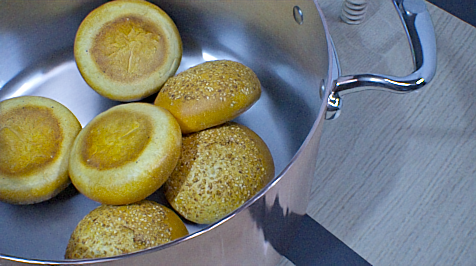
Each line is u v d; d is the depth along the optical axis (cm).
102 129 39.0
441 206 41.0
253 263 32.8
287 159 42.8
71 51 47.5
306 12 35.9
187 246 26.6
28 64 45.9
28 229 40.0
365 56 48.5
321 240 39.6
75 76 47.3
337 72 33.9
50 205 41.0
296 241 39.6
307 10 35.6
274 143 43.7
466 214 40.6
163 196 41.3
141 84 43.9
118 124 38.8
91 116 45.1
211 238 27.1
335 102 32.9
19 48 44.4
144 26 43.7
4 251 39.1
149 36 43.9
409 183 42.0
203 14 45.3
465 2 51.8
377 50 48.9
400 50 48.8
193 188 38.2
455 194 41.5
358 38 49.6
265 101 45.6
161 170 36.0
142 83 43.9
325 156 43.3
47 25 44.7
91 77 43.3
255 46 44.5
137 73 43.9
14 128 40.1
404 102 45.9
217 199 38.1
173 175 39.1
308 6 35.3
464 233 39.8
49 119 40.6
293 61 40.6
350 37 49.7
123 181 35.6
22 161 39.1
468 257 38.9
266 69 45.2
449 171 42.5
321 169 42.6
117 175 35.8
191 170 38.5
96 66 43.1
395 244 39.4
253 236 30.0
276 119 44.7
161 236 36.2
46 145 39.8
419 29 33.1
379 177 42.3
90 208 40.8
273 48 42.6
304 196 34.6
